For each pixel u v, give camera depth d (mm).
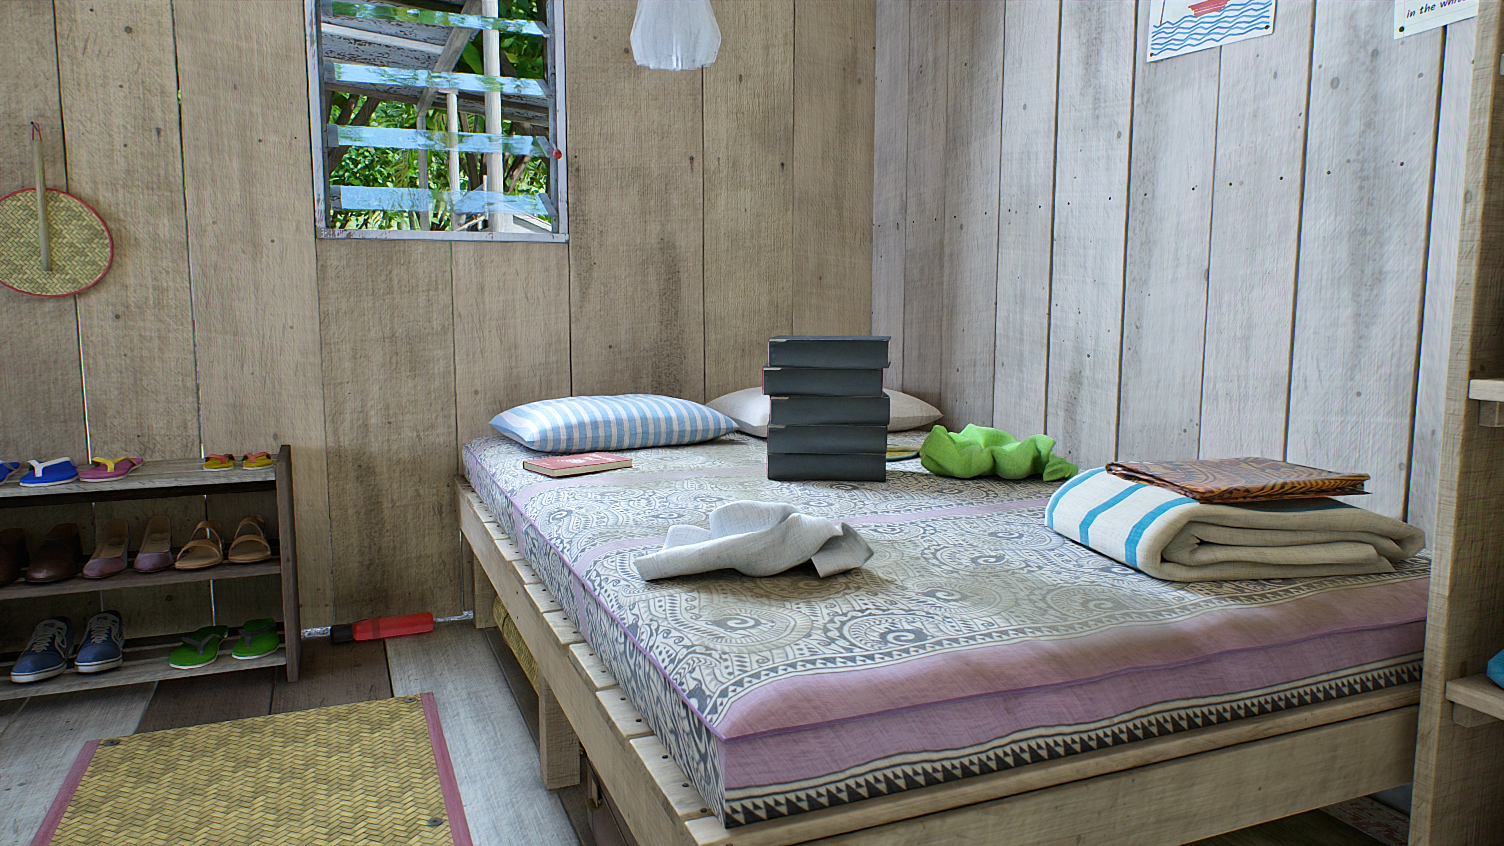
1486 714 1204
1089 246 2283
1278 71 1811
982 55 2615
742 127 2992
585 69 2799
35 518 2426
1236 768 1161
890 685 1023
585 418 2392
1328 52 1720
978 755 1048
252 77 2495
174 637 2524
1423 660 1219
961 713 1032
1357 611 1273
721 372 3054
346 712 2220
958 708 1032
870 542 1552
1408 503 1640
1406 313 1616
